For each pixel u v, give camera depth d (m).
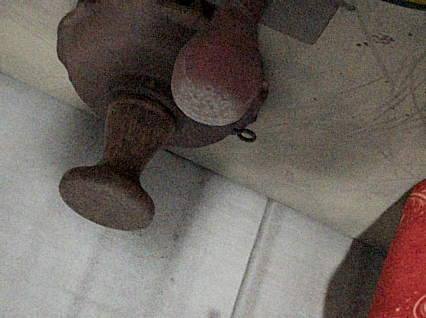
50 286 0.441
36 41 0.441
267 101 0.425
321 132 0.433
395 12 0.352
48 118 0.477
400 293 0.397
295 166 0.465
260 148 0.461
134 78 0.391
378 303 0.405
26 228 0.449
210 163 0.488
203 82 0.299
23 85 0.480
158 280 0.462
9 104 0.472
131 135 0.385
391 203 0.467
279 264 0.491
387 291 0.404
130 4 0.376
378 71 0.384
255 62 0.308
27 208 0.453
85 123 0.484
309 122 0.429
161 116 0.391
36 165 0.464
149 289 0.458
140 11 0.377
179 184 0.489
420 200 0.429
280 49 0.391
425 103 0.392
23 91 0.478
